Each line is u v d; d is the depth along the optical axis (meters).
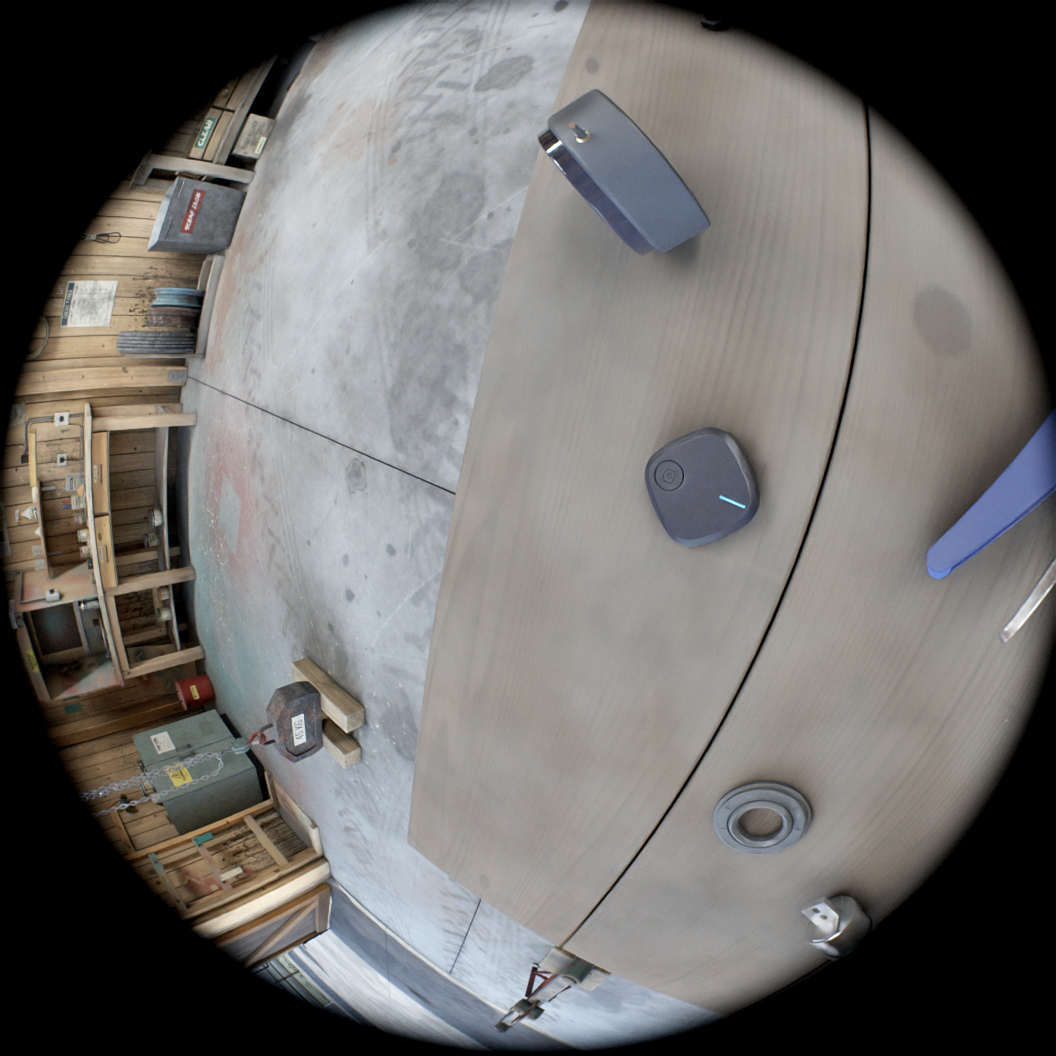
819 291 0.128
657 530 0.174
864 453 0.129
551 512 0.198
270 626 2.129
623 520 0.181
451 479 1.303
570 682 0.203
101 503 2.072
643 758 0.187
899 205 0.101
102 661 2.466
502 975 1.644
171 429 2.836
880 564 0.129
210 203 1.909
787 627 0.150
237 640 2.492
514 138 1.048
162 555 2.796
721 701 0.166
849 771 0.136
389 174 1.334
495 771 0.237
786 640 0.150
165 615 2.807
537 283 0.188
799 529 0.145
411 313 1.324
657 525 0.174
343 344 1.524
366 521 1.537
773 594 0.152
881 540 0.128
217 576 2.550
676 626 0.174
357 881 2.279
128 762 2.511
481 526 0.219
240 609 2.365
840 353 0.128
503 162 1.080
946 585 0.115
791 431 0.142
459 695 0.243
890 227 0.106
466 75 1.100
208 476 2.461
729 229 0.141
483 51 1.046
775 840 0.148
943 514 0.114
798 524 0.145
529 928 0.249
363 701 1.718
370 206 1.399
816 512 0.142
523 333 0.195
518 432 0.202
